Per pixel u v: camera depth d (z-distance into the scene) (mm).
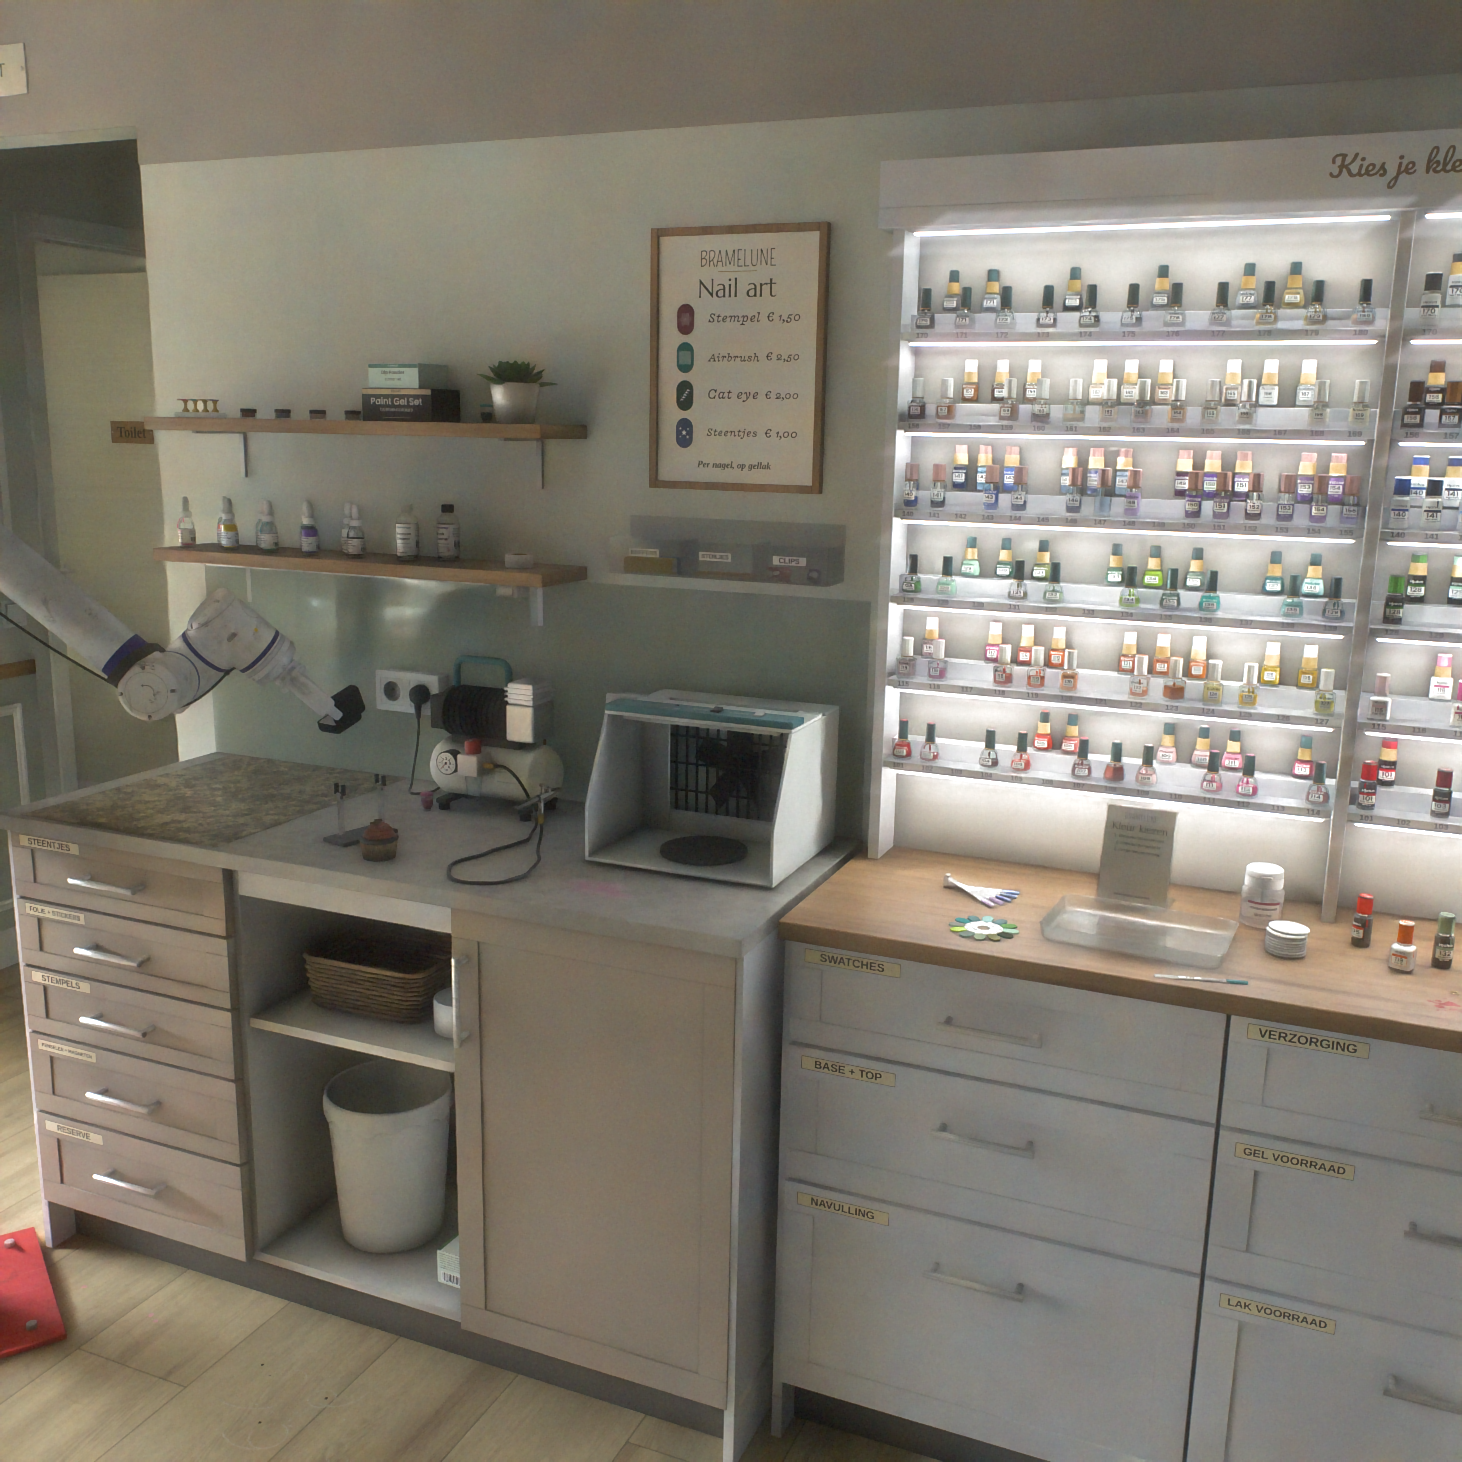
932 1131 2063
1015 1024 2019
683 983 2108
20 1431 2298
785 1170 2212
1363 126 2030
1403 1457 1915
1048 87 2183
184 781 2847
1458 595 2046
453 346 2688
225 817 2597
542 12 2487
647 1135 2185
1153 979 1914
